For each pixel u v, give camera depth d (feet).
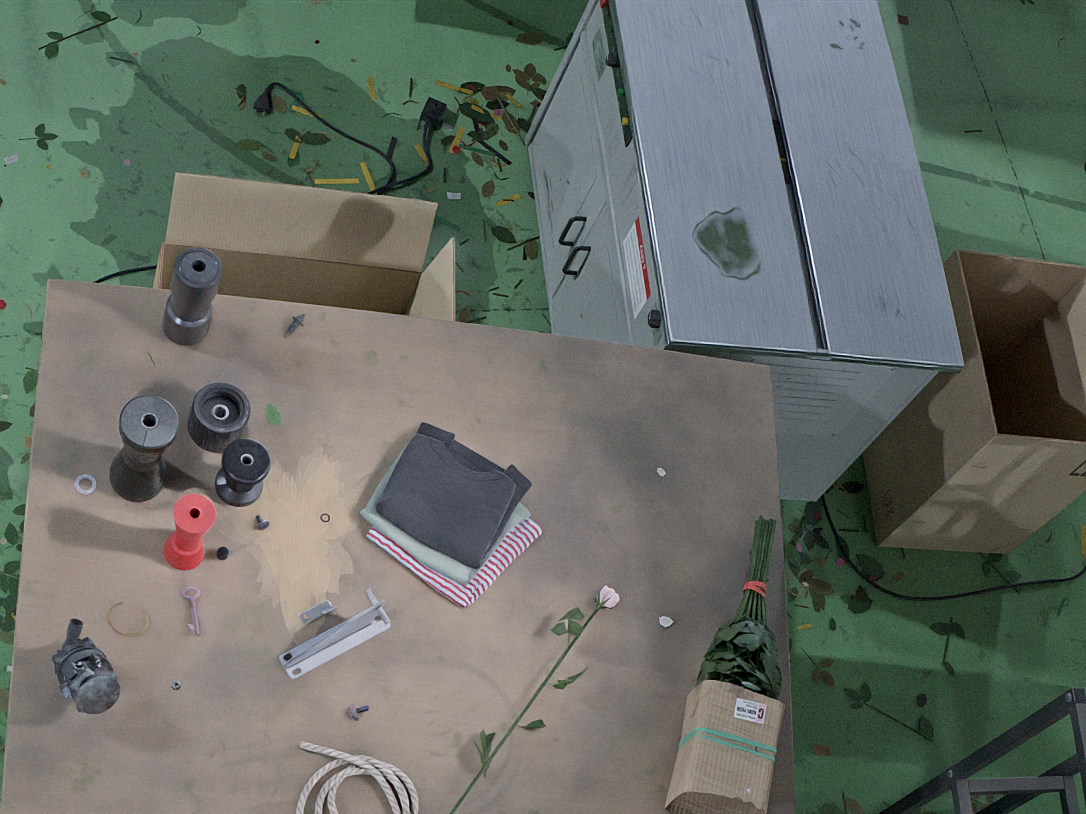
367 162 14.027
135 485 10.214
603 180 12.275
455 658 10.360
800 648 13.413
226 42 14.177
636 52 11.620
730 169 11.461
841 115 11.714
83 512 10.321
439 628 10.394
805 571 13.567
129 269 13.516
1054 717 10.037
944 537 13.546
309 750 10.128
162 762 10.016
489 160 14.169
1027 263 12.374
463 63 14.393
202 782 10.014
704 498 10.808
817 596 13.535
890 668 13.468
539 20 14.612
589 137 12.539
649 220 11.328
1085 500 14.094
